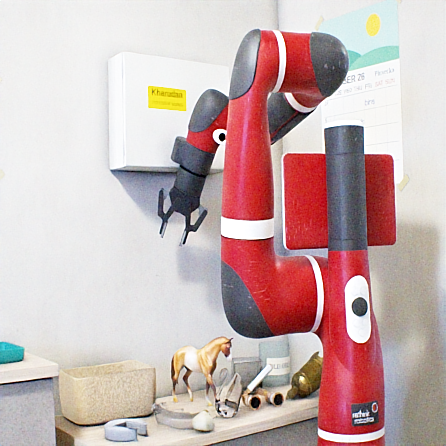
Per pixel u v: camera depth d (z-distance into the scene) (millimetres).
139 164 1716
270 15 2118
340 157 1311
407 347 1728
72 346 1687
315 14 1999
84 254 1716
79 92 1722
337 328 1308
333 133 1319
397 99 1749
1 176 1591
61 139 1689
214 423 1477
